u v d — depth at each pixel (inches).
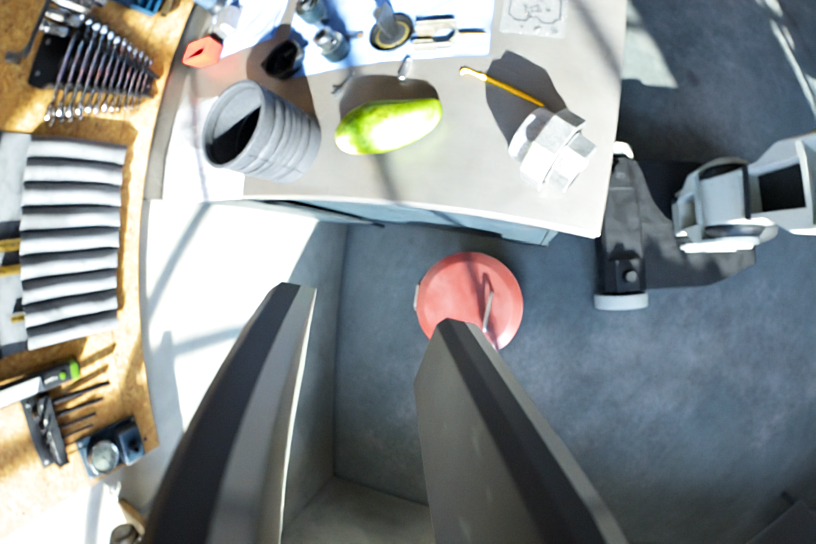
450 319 2.76
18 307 9.07
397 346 57.25
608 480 56.19
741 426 49.03
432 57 14.32
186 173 18.52
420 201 16.56
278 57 14.40
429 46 13.81
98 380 16.52
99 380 16.62
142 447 20.12
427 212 27.35
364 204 26.80
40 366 11.26
